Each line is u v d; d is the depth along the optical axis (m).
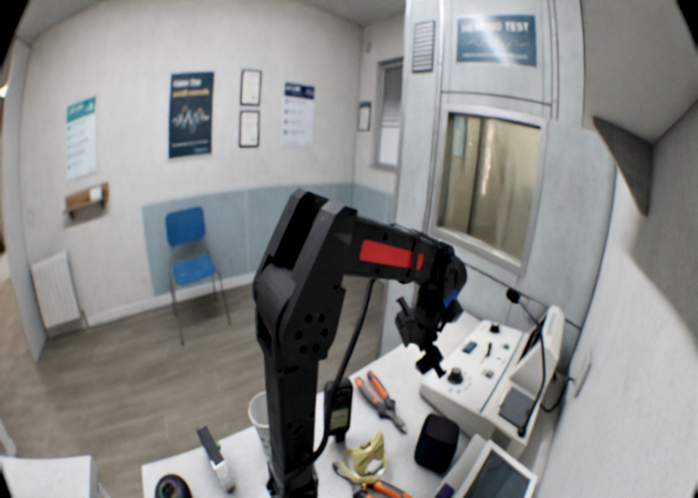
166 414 1.168
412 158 1.207
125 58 1.158
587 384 0.358
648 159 0.160
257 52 2.041
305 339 0.200
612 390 0.206
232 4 1.673
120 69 1.161
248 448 0.469
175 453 0.987
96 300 1.515
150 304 1.984
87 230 1.329
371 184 3.058
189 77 1.684
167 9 1.261
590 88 0.183
